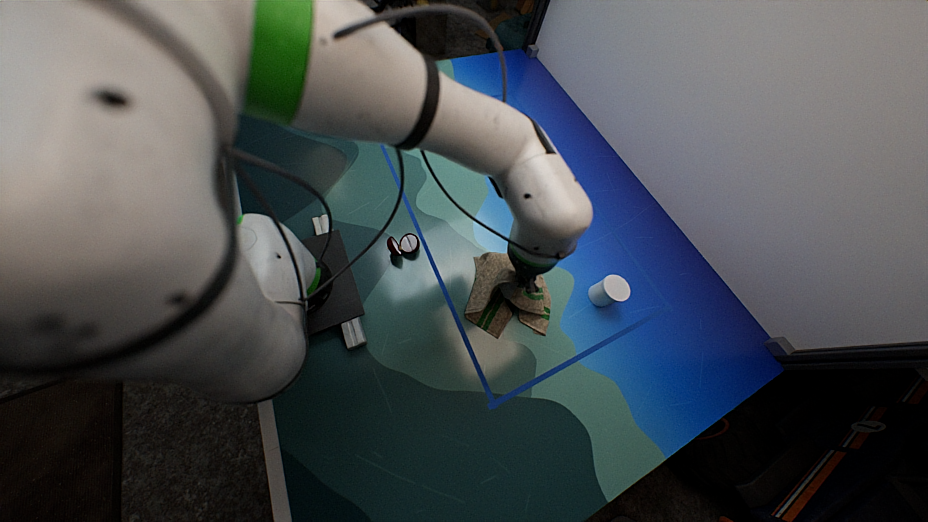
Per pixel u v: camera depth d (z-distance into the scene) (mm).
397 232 817
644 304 810
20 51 84
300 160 887
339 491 555
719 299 847
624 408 682
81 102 90
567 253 419
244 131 910
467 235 840
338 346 667
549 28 1172
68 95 88
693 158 844
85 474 1147
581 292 803
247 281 185
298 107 224
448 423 626
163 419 1257
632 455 641
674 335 780
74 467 1152
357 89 230
